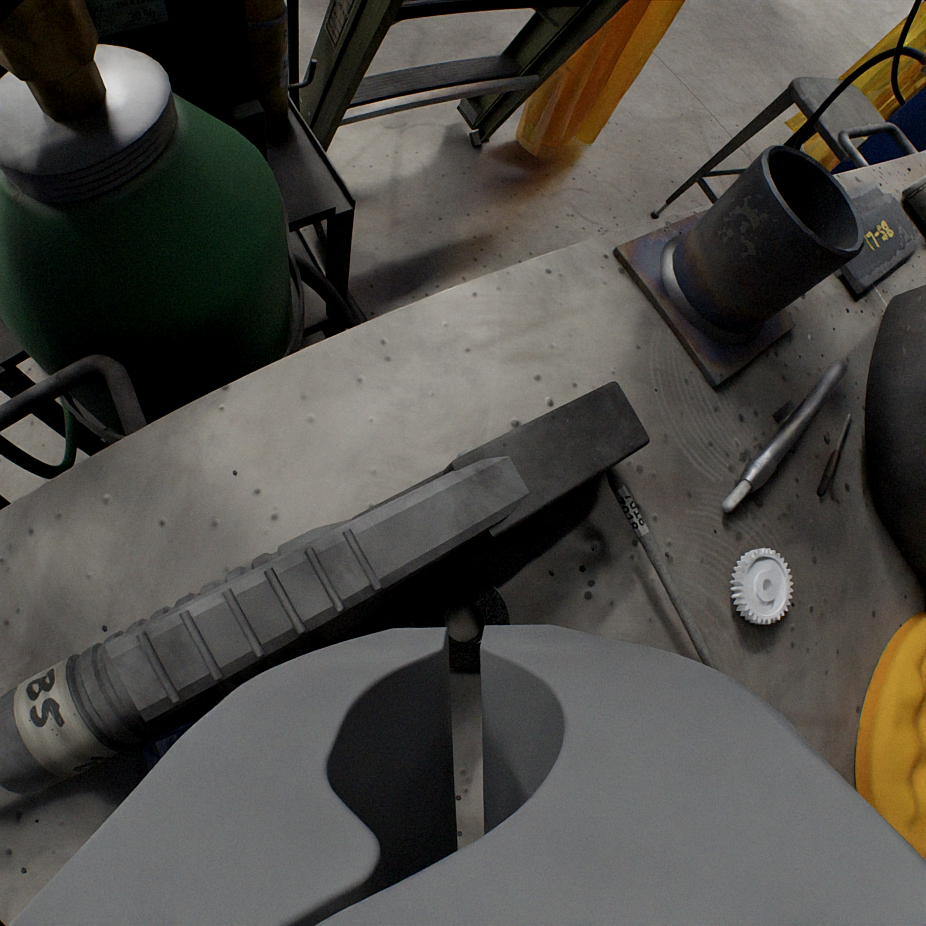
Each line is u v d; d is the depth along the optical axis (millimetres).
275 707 57
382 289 1235
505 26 1621
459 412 218
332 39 723
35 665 157
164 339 234
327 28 717
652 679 63
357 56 706
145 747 131
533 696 70
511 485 170
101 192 178
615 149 1547
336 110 854
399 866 71
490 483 166
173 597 177
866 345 296
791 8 2332
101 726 132
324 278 578
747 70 1960
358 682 66
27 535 167
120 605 171
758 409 256
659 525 227
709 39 1958
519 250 1350
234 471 192
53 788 147
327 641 186
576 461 182
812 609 237
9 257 190
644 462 232
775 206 181
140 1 277
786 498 248
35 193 167
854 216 193
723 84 1859
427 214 1315
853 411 276
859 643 241
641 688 61
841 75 2244
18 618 159
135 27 290
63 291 198
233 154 231
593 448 186
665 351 250
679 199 1555
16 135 156
